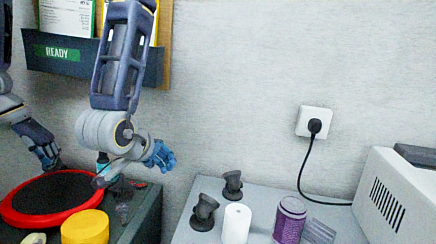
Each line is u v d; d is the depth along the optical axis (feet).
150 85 2.377
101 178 1.560
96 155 3.002
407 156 2.186
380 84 2.374
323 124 2.451
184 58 2.534
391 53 2.286
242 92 2.560
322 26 2.292
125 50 1.393
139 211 2.534
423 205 1.673
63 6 2.428
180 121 2.740
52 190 2.433
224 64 2.501
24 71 2.798
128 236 2.236
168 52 2.483
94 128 1.337
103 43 1.473
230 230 1.942
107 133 1.309
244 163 2.790
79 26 2.440
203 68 2.539
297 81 2.461
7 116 2.079
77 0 2.406
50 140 2.247
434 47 2.240
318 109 2.429
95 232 2.004
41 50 2.411
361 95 2.424
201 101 2.643
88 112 1.411
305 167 2.713
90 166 3.059
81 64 2.402
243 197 2.594
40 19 2.471
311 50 2.363
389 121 2.462
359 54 2.321
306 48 2.363
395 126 2.469
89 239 1.970
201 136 2.760
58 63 2.429
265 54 2.425
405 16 2.194
